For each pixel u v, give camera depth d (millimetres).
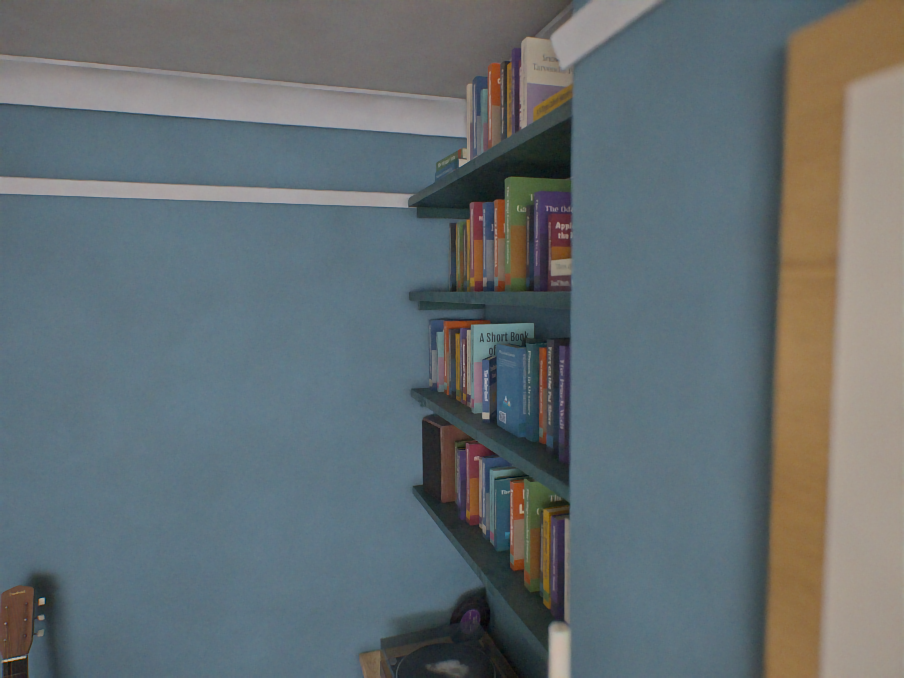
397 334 2017
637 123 621
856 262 375
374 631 2075
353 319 1967
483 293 1360
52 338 1702
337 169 1913
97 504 1772
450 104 1940
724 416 520
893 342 355
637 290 631
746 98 484
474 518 1723
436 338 1976
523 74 1273
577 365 755
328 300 1937
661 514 607
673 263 576
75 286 1710
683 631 581
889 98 352
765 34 464
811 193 404
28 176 1654
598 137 691
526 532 1343
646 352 621
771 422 472
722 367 520
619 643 688
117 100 1693
